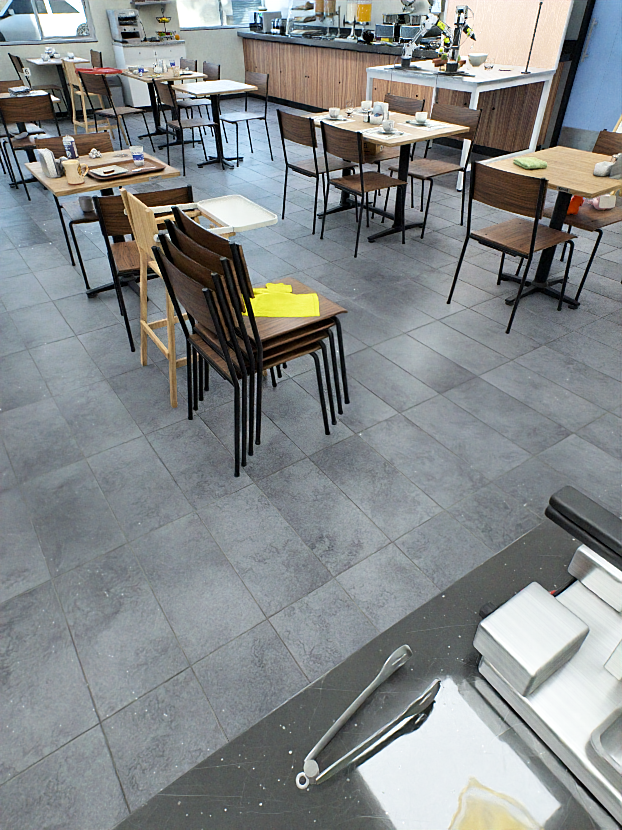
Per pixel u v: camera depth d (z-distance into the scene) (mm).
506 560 770
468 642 676
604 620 660
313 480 2181
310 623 1690
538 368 2791
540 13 5032
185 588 1797
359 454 2298
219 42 9184
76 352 2996
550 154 3230
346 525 1994
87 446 2371
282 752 583
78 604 1761
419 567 1846
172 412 2553
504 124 5864
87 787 1364
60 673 1586
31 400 2648
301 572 1837
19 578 1844
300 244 4218
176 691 1537
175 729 1460
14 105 4758
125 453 2330
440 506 2062
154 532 1986
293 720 608
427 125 3977
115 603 1760
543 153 3253
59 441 2401
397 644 675
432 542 1927
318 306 2136
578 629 598
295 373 2797
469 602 719
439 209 4805
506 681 606
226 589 1791
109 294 3567
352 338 3068
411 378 2741
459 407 2545
